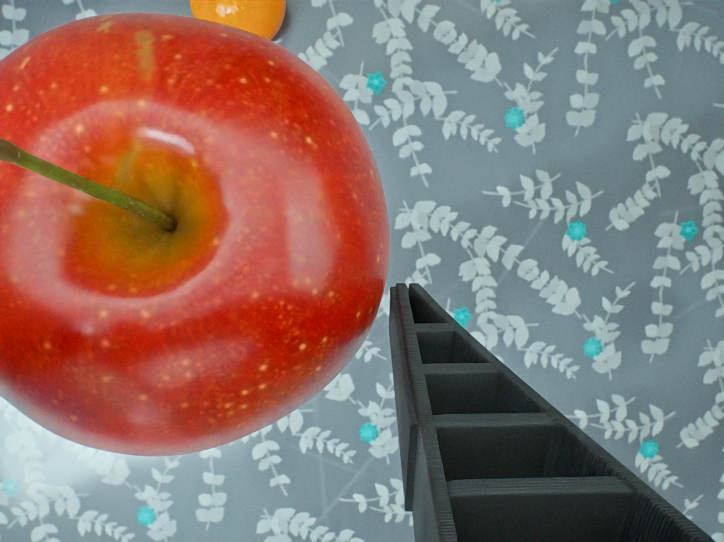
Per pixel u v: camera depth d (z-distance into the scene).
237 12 0.373
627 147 0.448
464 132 0.442
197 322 0.081
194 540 0.469
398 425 0.094
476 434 0.077
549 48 0.438
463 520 0.068
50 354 0.079
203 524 0.468
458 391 0.088
